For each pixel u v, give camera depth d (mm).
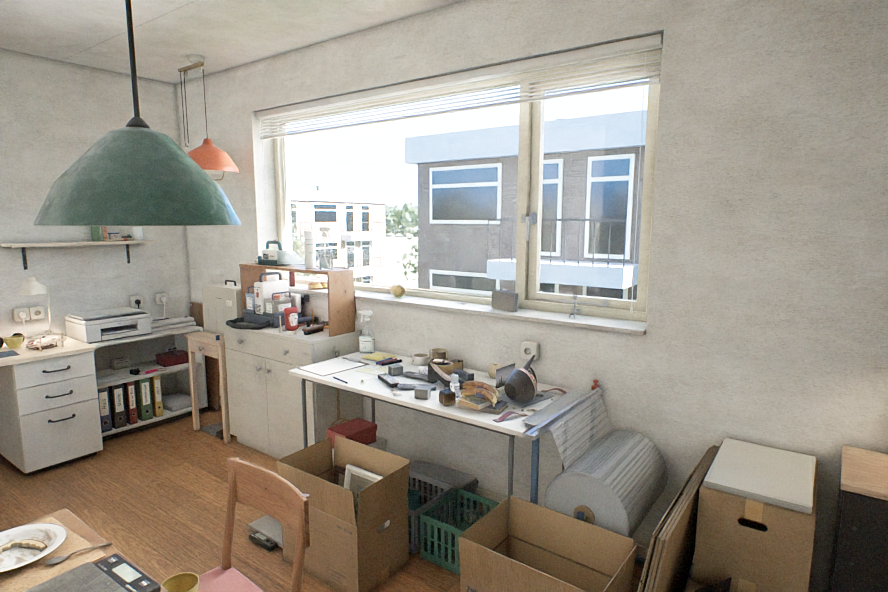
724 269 2135
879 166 1817
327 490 2202
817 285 1959
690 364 2253
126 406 3905
